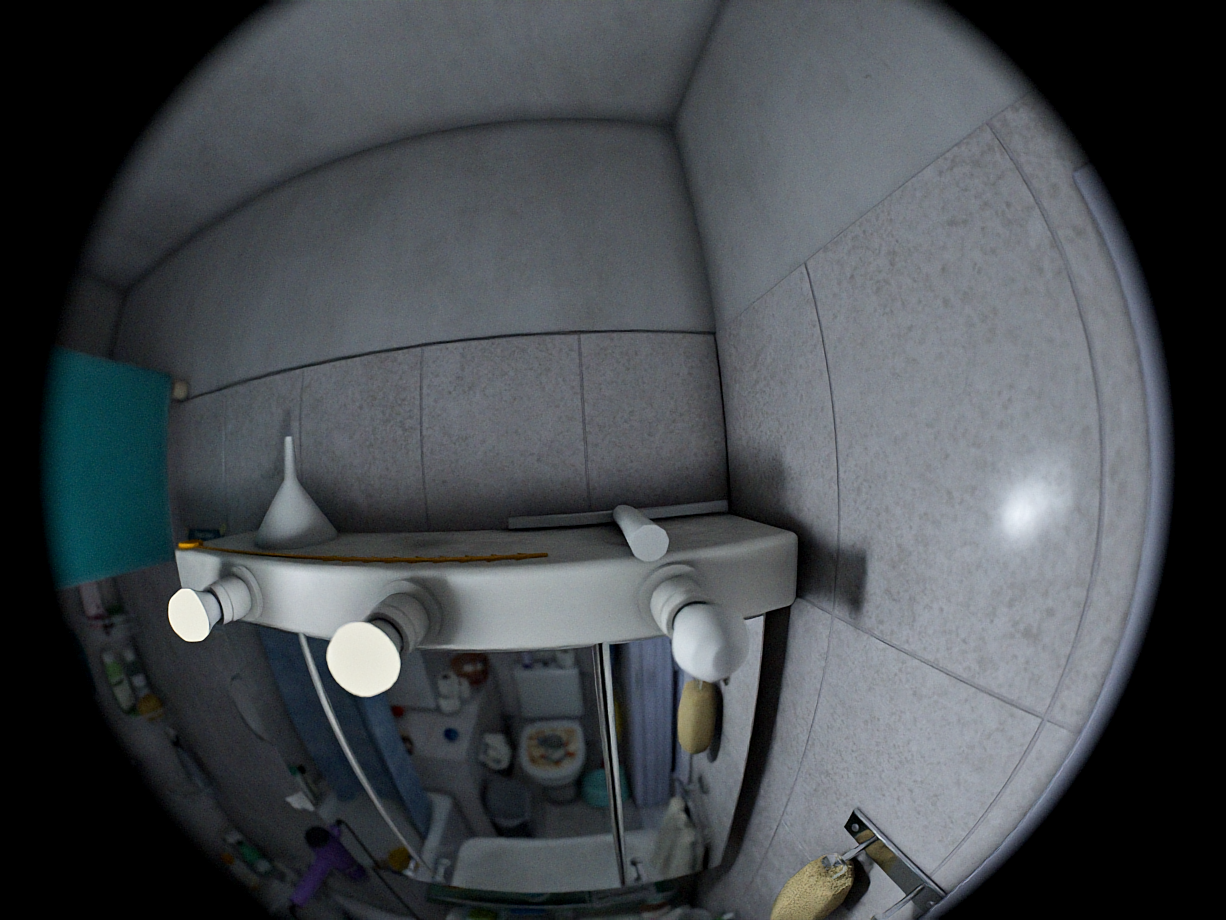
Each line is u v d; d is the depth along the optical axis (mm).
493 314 410
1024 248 60
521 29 227
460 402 396
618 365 420
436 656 241
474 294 407
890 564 179
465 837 231
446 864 222
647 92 373
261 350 360
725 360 416
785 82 175
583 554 265
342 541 311
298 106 213
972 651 101
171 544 268
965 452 123
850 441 220
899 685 150
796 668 275
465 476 395
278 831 271
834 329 222
